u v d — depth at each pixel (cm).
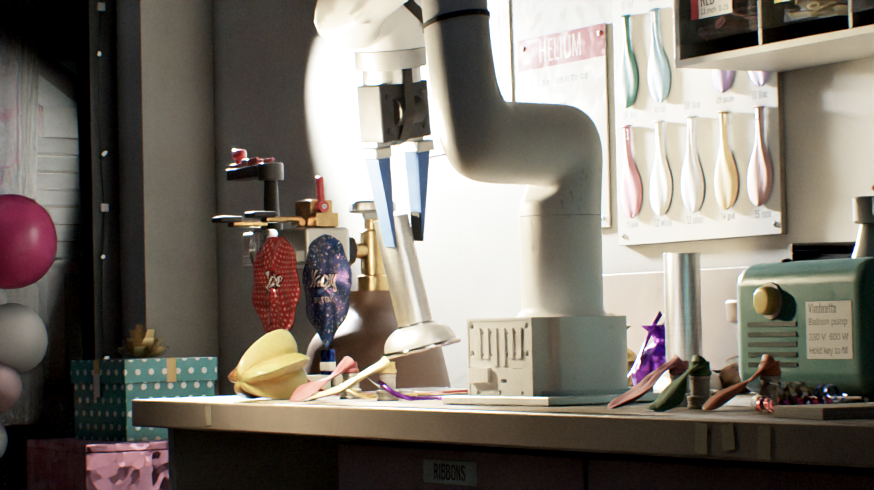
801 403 194.7
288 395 274.4
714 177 290.7
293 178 389.1
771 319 219.2
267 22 397.0
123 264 415.8
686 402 219.7
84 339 417.9
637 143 304.5
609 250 311.5
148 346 368.3
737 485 191.3
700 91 293.0
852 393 211.4
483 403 235.9
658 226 300.7
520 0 329.8
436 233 349.7
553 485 214.3
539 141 233.3
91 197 414.9
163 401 282.5
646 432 198.1
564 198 236.3
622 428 201.1
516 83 330.8
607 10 311.7
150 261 408.2
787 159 280.0
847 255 244.6
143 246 408.4
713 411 205.5
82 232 418.5
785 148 280.3
